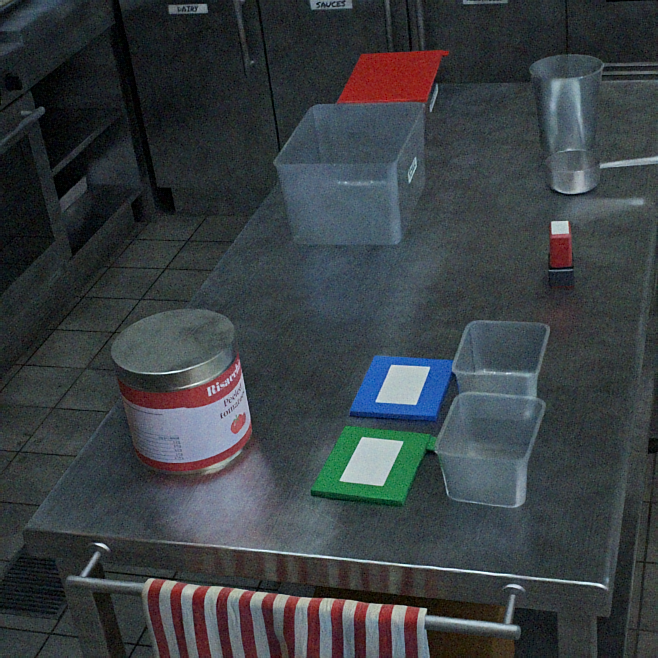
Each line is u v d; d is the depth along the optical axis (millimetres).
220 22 3890
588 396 1610
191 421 1526
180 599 1400
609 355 1687
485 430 1572
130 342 1562
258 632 1400
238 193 4316
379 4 3720
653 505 2785
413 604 1953
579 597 1327
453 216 2109
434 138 2413
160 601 1410
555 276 1850
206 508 1501
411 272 1955
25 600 2751
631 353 1685
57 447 3255
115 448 1632
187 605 1400
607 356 1685
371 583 1399
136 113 4196
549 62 3671
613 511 1412
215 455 1561
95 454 1625
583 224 2028
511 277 1904
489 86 2621
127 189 4229
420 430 1588
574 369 1667
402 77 2424
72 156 3825
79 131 3967
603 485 1452
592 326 1755
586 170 2096
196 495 1525
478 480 1487
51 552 1518
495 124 2438
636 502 2439
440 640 1881
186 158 4178
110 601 1619
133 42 4008
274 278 1990
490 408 1612
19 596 2762
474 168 2269
